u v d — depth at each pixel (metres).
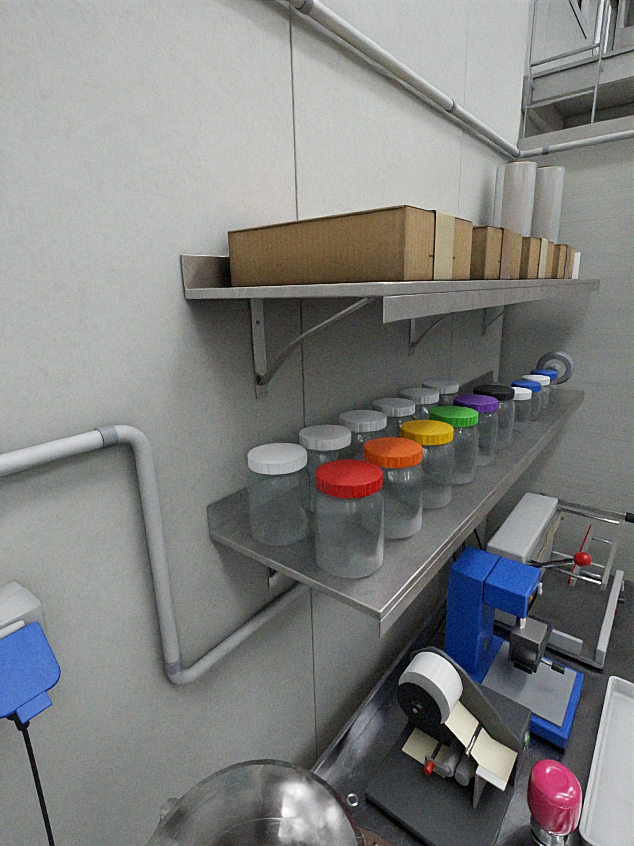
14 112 0.392
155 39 0.477
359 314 0.856
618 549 1.492
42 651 0.384
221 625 0.688
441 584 1.455
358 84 0.752
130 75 0.463
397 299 0.400
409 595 0.524
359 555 0.570
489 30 1.118
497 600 0.978
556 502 1.438
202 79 0.527
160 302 0.528
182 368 0.565
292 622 0.834
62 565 0.483
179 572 0.609
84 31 0.424
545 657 1.106
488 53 1.134
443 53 0.957
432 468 0.833
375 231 0.441
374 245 0.445
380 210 0.433
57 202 0.428
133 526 0.544
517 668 1.068
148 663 0.591
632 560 1.473
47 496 0.461
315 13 0.623
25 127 0.399
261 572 0.743
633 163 1.245
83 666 0.520
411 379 1.068
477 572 1.016
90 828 0.559
